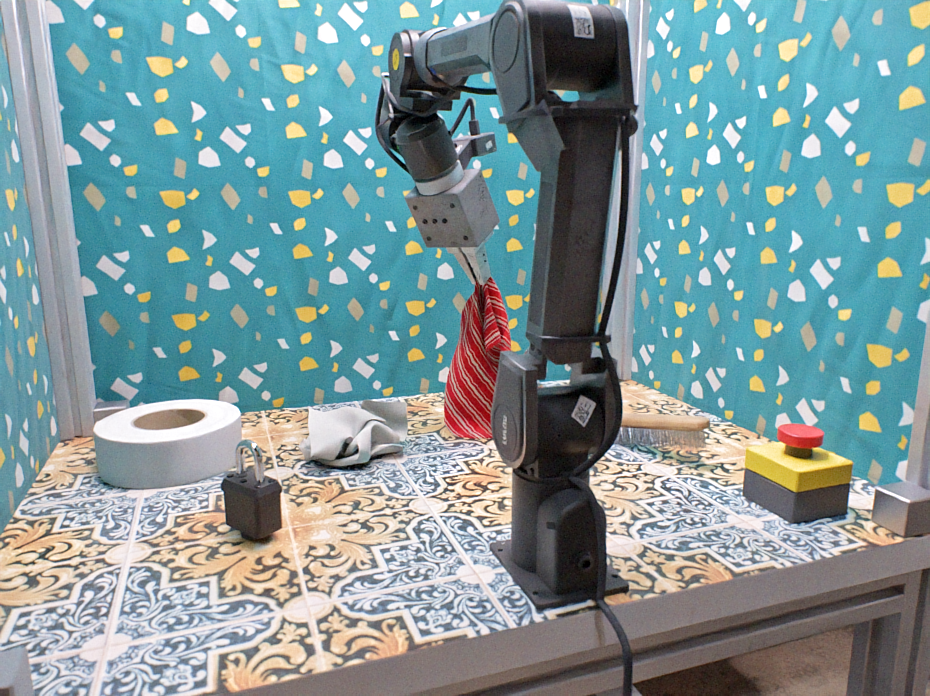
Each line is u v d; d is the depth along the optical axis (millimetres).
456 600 529
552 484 536
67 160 862
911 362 687
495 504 694
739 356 914
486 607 520
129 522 661
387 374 1057
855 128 726
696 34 946
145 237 908
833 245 762
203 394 972
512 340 1116
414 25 968
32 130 811
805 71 781
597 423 540
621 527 644
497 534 632
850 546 608
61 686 440
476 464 798
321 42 932
